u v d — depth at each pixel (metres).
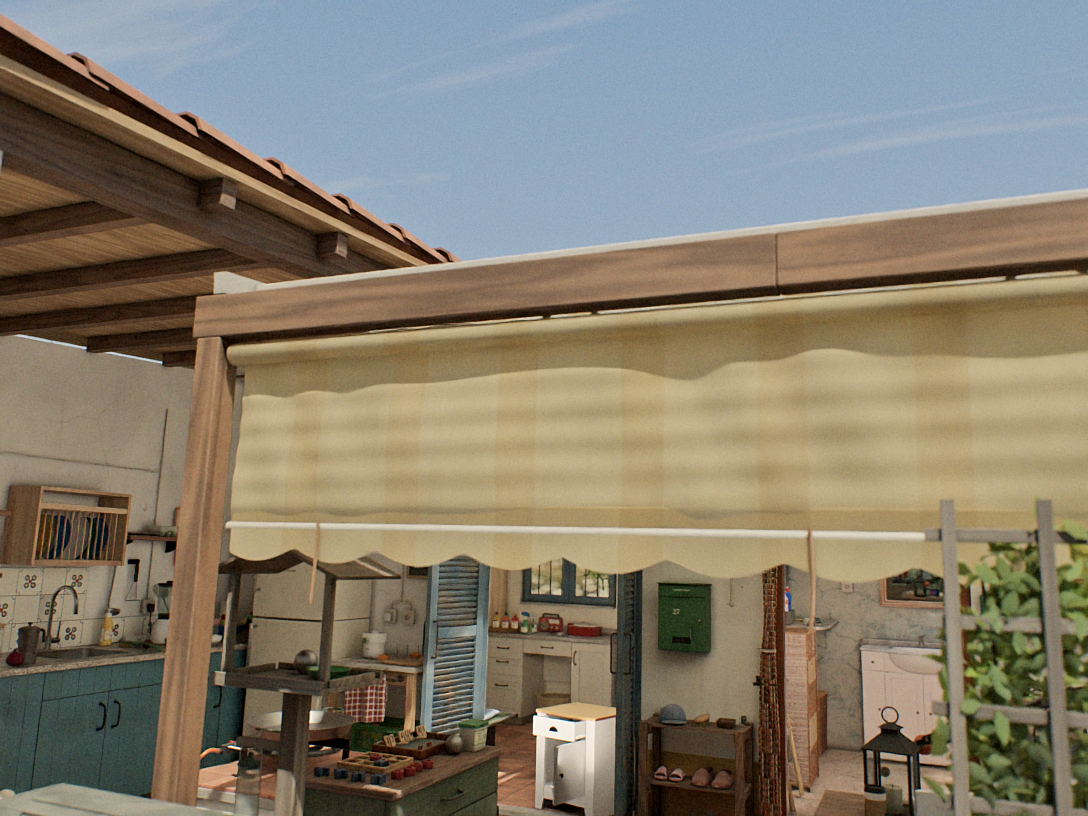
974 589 4.490
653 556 1.890
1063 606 1.507
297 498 2.286
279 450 2.330
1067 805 1.447
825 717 7.387
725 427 1.875
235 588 2.589
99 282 3.705
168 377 5.924
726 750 4.824
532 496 2.030
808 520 1.784
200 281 3.996
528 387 2.074
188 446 2.386
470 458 2.094
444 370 2.187
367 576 2.524
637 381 1.979
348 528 2.206
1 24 2.020
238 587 2.601
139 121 2.521
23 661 4.362
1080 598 1.499
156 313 4.354
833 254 1.795
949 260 1.706
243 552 2.321
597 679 7.806
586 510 1.974
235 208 2.893
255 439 2.376
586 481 1.993
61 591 5.118
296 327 2.311
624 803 4.695
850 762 6.931
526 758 6.727
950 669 1.548
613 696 7.787
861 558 1.727
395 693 5.675
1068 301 1.636
